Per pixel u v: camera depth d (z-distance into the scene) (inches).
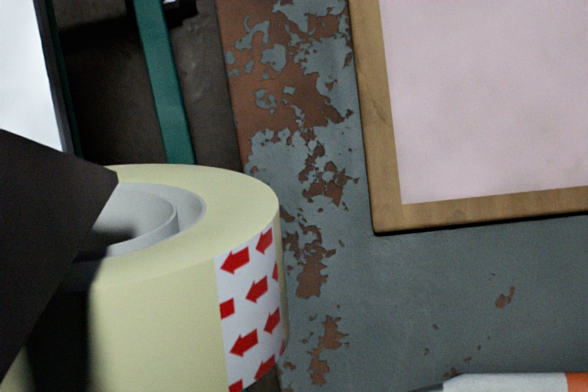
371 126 12.50
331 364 12.44
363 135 12.53
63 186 4.90
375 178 12.45
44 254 4.39
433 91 12.52
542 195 12.43
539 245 12.54
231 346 5.73
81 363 5.36
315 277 12.52
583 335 12.45
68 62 47.12
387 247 12.55
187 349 5.55
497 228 12.56
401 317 12.48
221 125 46.85
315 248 12.55
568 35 12.56
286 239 12.56
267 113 12.68
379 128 12.50
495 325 12.47
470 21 12.58
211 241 5.77
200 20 47.23
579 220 12.56
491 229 12.56
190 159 38.72
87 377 5.39
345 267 12.53
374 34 12.59
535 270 12.51
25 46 14.83
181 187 6.72
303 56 12.73
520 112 12.49
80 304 5.28
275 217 6.10
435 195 12.42
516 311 12.48
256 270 5.84
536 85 12.51
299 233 12.57
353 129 12.66
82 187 5.28
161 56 39.03
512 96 12.51
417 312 12.49
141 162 46.75
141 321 5.39
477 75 12.53
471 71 12.53
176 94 38.91
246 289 5.78
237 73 12.72
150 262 5.55
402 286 12.51
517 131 12.47
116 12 47.29
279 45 12.75
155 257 5.61
